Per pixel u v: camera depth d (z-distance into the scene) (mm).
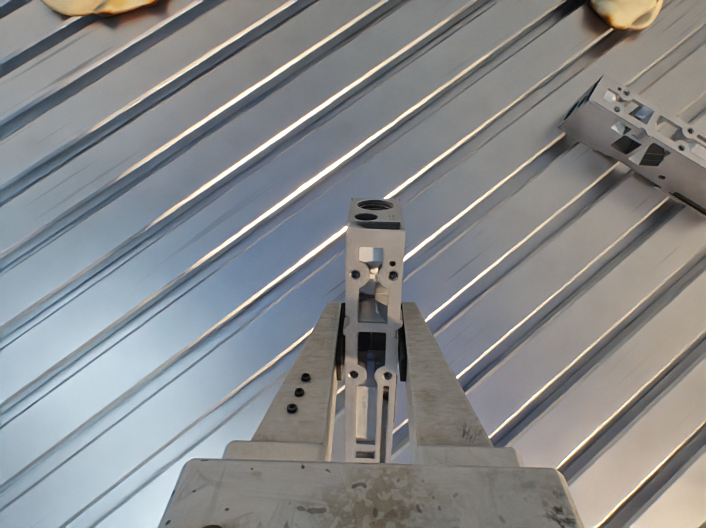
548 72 278
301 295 246
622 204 264
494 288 251
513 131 269
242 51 271
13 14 269
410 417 131
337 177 272
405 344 151
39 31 268
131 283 243
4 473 223
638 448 238
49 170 263
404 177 261
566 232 259
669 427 241
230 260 248
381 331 148
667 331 251
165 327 239
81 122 259
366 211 149
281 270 248
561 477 82
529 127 270
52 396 230
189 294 243
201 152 258
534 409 251
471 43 279
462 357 243
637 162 259
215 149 259
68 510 221
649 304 265
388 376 158
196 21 274
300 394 127
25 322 248
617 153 261
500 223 258
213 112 263
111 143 257
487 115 271
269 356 239
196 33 272
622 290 254
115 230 248
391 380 156
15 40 266
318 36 276
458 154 278
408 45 277
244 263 247
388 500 78
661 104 277
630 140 260
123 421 230
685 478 236
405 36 278
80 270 243
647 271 257
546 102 274
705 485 236
